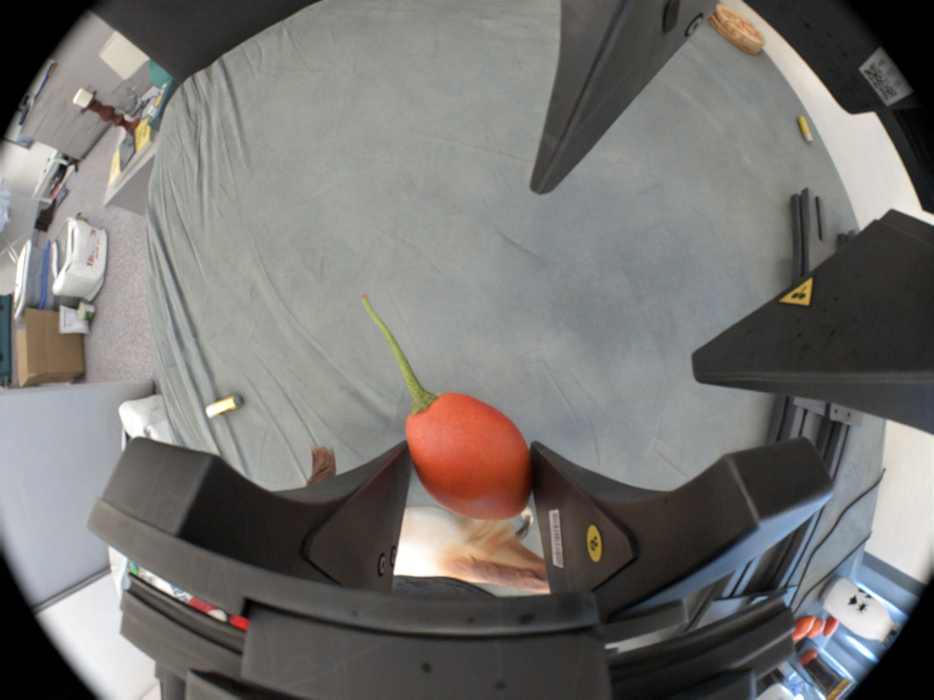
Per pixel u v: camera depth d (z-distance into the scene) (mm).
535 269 307
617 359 305
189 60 325
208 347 325
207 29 281
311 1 343
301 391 320
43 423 427
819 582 276
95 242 961
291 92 325
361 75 320
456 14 315
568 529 86
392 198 317
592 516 69
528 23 305
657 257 304
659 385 303
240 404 317
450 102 315
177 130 336
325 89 322
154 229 329
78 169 1119
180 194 332
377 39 318
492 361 311
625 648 300
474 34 314
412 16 318
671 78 302
